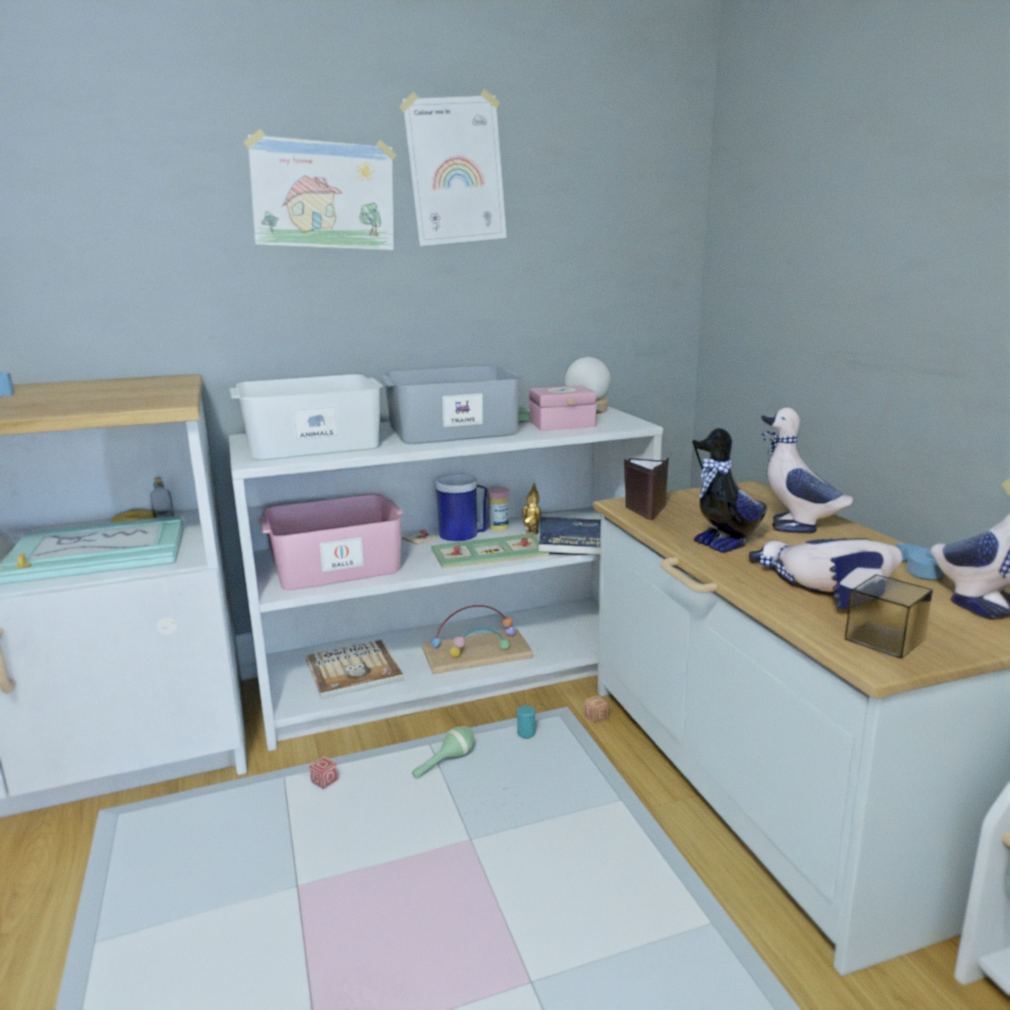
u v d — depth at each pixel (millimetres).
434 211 1796
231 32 1575
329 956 1188
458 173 1789
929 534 1484
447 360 1909
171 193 1620
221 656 1503
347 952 1193
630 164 1917
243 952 1199
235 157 1638
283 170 1672
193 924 1251
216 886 1322
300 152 1673
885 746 1039
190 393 1476
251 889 1314
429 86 1720
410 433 1643
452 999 1117
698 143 1958
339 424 1577
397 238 1788
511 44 1750
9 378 1478
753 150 1825
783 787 1216
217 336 1725
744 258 1899
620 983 1136
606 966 1162
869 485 1609
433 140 1752
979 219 1317
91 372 1666
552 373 2009
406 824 1450
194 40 1559
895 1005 1111
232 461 1548
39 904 1310
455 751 1607
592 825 1438
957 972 1145
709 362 2086
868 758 1040
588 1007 1102
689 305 2081
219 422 1778
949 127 1351
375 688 1781
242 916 1262
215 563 1467
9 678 1389
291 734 1721
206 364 1734
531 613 2126
